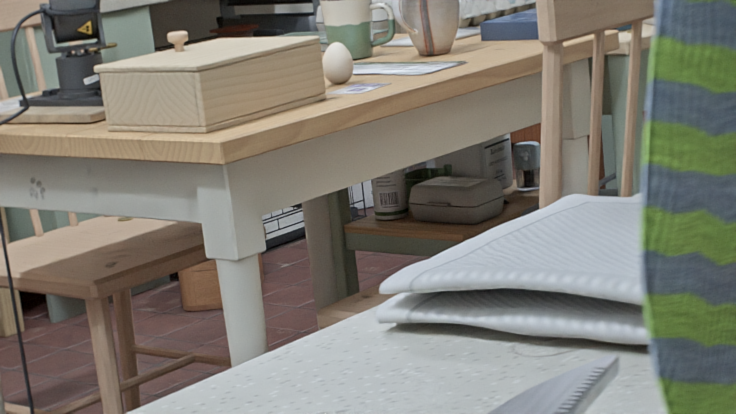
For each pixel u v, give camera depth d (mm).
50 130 2140
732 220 288
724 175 286
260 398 452
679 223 280
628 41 2611
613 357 403
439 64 2366
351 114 2096
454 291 511
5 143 2170
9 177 2274
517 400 382
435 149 2329
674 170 278
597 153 2028
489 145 3213
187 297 4055
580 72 2575
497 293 506
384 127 2236
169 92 1995
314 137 2046
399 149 2265
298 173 2107
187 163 2042
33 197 2252
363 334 502
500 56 2413
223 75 1997
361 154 2202
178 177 2059
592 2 1936
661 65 277
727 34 284
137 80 2021
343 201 3105
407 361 471
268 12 5325
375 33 2764
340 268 3130
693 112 280
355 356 481
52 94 2294
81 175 2176
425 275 493
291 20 4753
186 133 1996
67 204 2210
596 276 463
